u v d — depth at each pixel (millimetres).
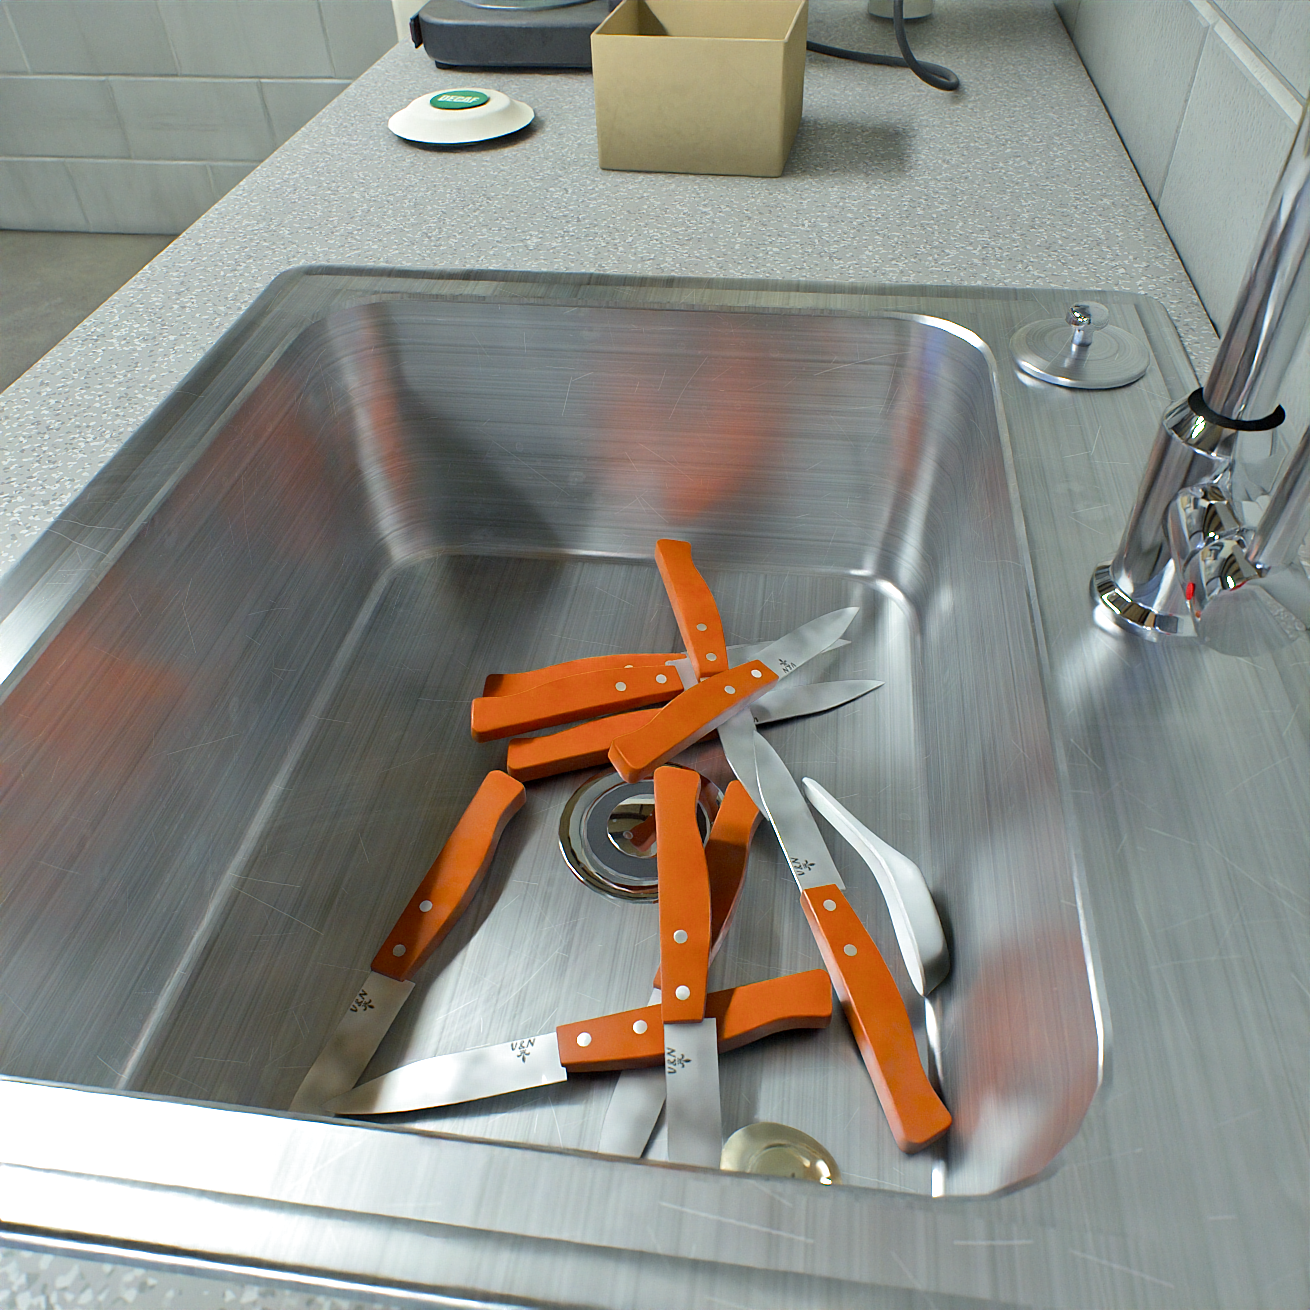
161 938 488
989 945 409
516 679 614
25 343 2568
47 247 2982
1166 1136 266
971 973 431
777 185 736
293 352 590
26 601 428
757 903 520
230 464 533
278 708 584
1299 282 315
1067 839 336
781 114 716
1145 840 331
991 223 680
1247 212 548
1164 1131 267
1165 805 340
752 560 703
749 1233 252
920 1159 431
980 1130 390
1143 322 574
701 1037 449
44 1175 265
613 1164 265
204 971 500
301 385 600
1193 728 364
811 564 699
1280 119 517
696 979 458
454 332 631
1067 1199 256
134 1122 275
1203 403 355
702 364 623
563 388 644
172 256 674
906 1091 437
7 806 395
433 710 619
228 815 539
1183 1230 251
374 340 635
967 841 466
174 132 2814
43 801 413
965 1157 405
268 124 2769
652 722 548
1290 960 300
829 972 483
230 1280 250
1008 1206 255
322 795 575
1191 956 302
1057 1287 243
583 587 696
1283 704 371
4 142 2895
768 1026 458
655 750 534
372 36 2589
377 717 616
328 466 634
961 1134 415
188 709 503
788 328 602
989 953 408
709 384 630
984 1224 253
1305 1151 263
